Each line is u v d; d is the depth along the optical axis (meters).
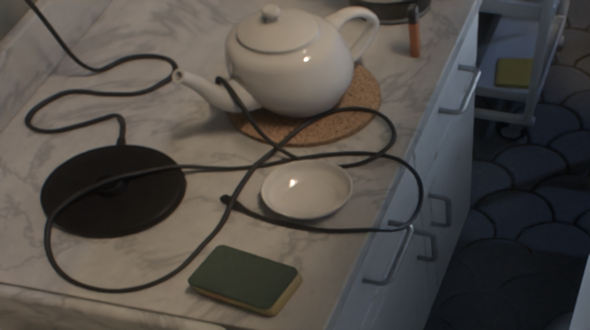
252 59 0.679
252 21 0.678
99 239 0.712
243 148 0.771
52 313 0.715
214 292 0.648
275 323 0.665
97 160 0.743
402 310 1.123
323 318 0.668
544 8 1.334
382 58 0.840
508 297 1.619
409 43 0.852
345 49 0.717
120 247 0.708
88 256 0.702
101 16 0.876
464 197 1.450
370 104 0.790
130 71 0.829
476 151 1.833
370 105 0.790
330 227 0.720
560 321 1.588
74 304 0.676
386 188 0.744
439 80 0.823
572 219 1.726
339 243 0.710
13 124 0.788
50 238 0.713
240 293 0.646
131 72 0.828
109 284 0.686
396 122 0.790
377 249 0.824
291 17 0.679
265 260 0.664
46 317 0.749
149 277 0.690
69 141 0.776
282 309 0.673
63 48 0.771
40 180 0.749
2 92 0.765
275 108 0.734
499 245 1.689
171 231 0.717
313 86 0.704
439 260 1.371
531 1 1.386
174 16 0.876
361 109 0.780
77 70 0.830
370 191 0.742
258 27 0.672
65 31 0.827
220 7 0.884
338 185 0.735
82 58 0.840
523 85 1.669
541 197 1.760
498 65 1.703
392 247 0.904
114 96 0.809
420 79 0.823
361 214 0.728
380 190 0.743
